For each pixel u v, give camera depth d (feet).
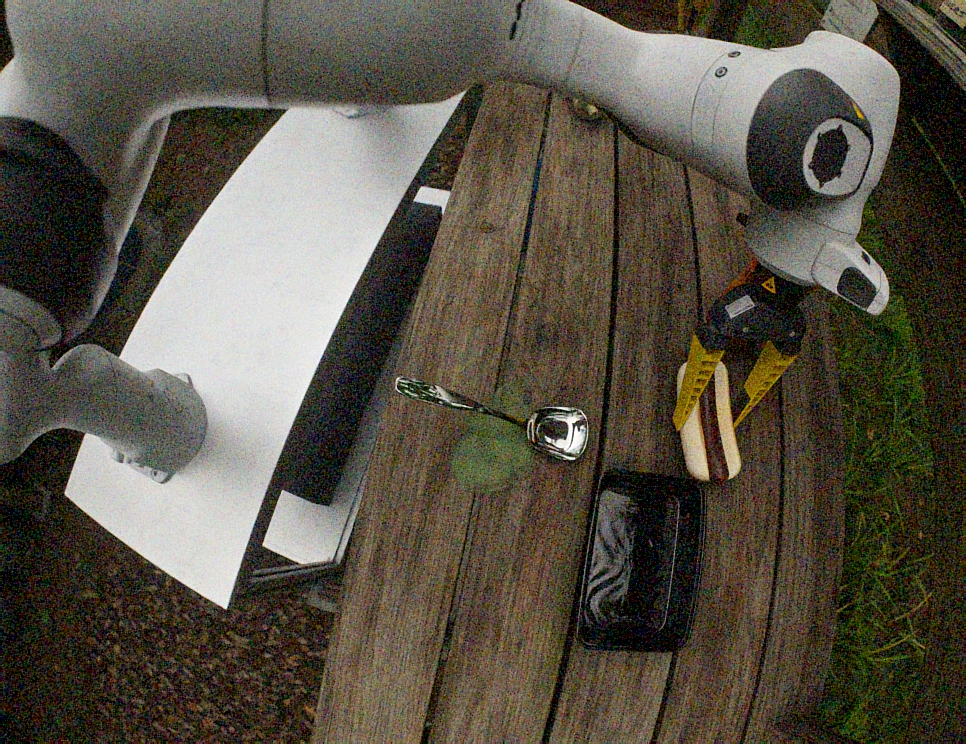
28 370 0.891
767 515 1.315
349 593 1.260
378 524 1.345
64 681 2.888
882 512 3.602
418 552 1.312
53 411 1.012
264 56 0.315
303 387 1.997
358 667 1.167
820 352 1.553
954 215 0.801
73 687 2.880
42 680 2.824
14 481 3.809
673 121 0.705
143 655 3.178
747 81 0.516
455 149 5.570
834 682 2.918
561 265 1.700
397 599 1.255
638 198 1.848
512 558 1.302
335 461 3.283
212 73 0.311
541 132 2.024
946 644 0.579
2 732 2.201
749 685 1.083
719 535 1.301
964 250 0.772
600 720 1.085
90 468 1.827
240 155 5.749
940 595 0.680
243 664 3.250
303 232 2.350
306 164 2.580
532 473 1.402
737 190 0.676
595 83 0.742
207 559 1.686
